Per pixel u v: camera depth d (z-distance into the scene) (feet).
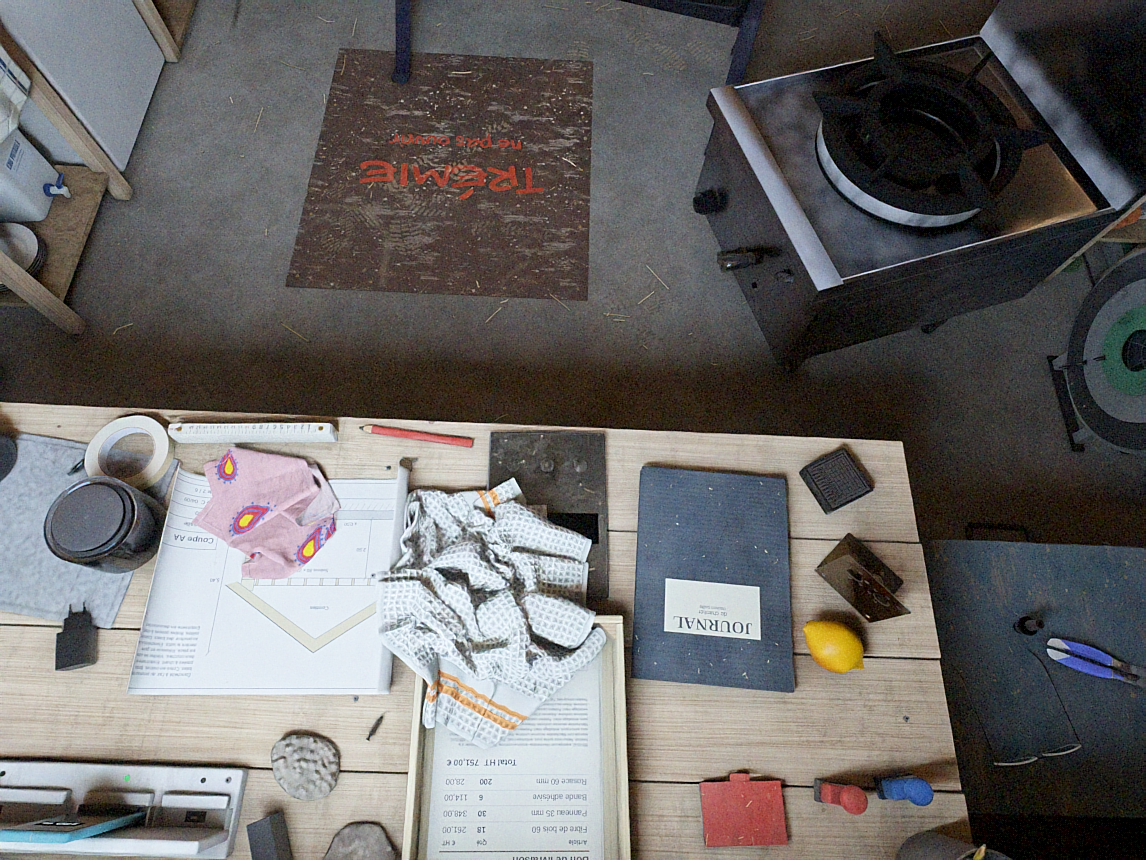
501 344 6.361
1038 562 3.797
